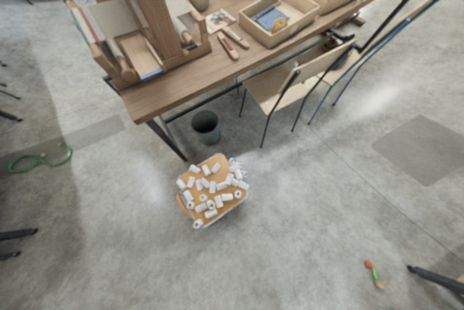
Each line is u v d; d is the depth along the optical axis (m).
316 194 1.245
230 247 1.115
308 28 0.913
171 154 1.428
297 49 1.956
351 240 1.117
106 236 1.175
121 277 1.076
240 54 0.852
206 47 0.836
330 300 1.000
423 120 1.484
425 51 1.810
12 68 1.891
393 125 1.475
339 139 1.436
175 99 0.737
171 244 1.135
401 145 1.394
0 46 2.020
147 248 1.132
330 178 1.294
